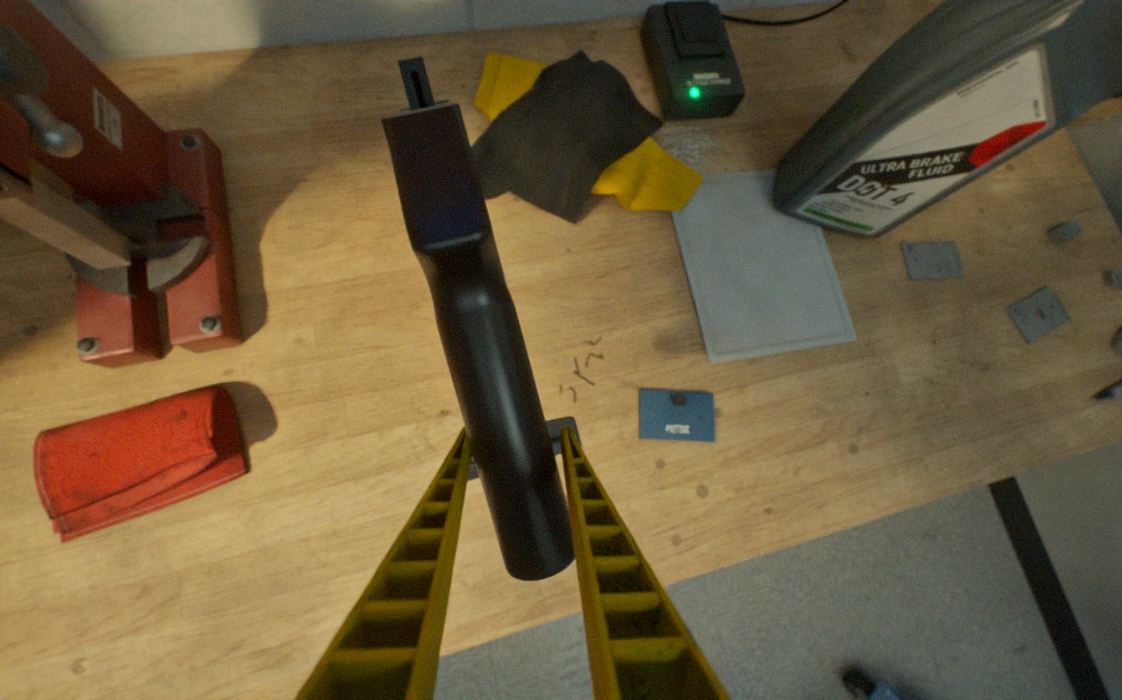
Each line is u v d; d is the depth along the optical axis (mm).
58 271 483
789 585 1393
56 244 369
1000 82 386
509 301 168
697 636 1327
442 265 147
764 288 583
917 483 552
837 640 1374
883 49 709
